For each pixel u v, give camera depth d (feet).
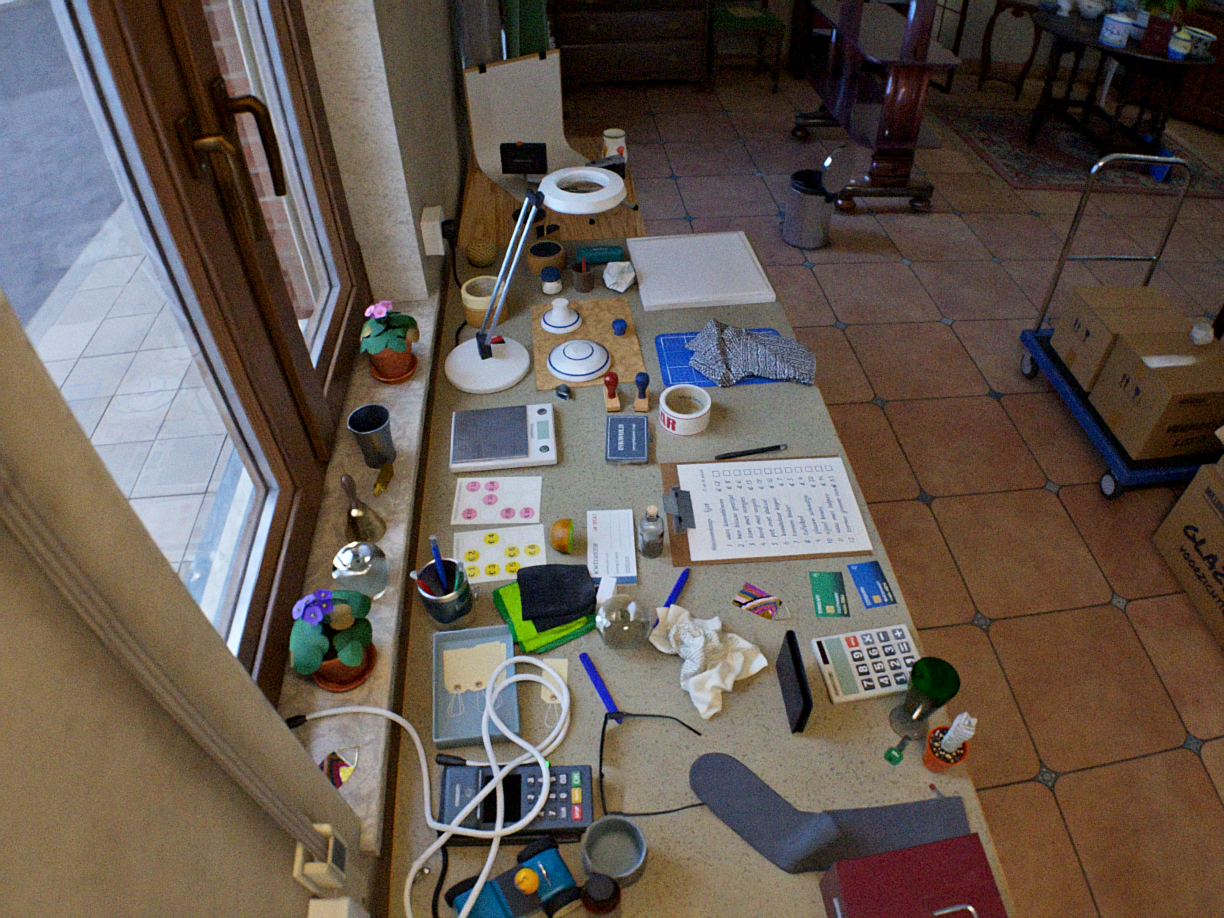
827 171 9.811
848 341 9.352
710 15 14.843
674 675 3.541
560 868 2.787
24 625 1.118
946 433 8.181
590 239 6.320
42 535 1.094
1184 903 4.683
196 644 1.719
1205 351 6.911
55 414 1.248
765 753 3.261
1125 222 11.757
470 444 4.514
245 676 1.973
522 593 3.747
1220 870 4.811
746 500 4.269
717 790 3.139
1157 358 6.814
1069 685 6.020
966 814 3.021
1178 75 11.609
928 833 2.966
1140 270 10.668
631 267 5.638
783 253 10.814
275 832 2.027
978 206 11.945
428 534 4.154
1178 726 5.673
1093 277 10.478
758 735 3.321
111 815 1.284
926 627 6.494
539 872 2.770
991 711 5.904
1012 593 6.700
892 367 8.984
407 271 5.127
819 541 4.057
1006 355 9.147
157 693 1.404
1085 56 16.551
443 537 4.138
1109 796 5.323
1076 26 12.196
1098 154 12.880
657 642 3.575
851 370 8.949
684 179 12.517
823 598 3.816
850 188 11.341
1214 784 5.290
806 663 3.566
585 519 4.212
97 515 1.364
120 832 1.302
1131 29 11.813
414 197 4.945
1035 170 12.942
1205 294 10.259
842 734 3.309
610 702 3.409
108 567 1.387
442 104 6.424
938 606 6.635
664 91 15.553
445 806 2.955
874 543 4.055
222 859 1.693
